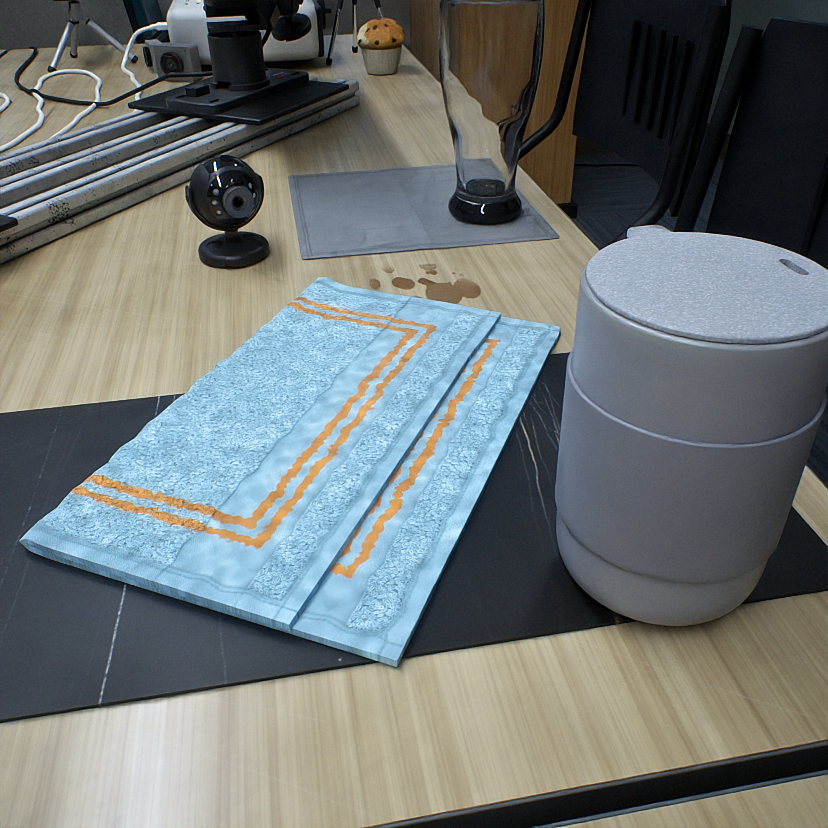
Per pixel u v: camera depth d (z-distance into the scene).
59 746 0.286
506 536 0.369
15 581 0.350
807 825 0.259
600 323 0.263
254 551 0.352
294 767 0.278
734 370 0.243
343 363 0.485
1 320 0.559
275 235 0.683
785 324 0.245
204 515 0.372
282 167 0.838
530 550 0.362
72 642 0.322
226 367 0.478
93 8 2.755
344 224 0.698
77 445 0.432
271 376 0.473
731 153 0.876
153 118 0.910
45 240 0.669
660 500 0.275
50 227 0.671
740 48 0.816
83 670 0.310
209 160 0.600
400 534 0.365
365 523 0.372
